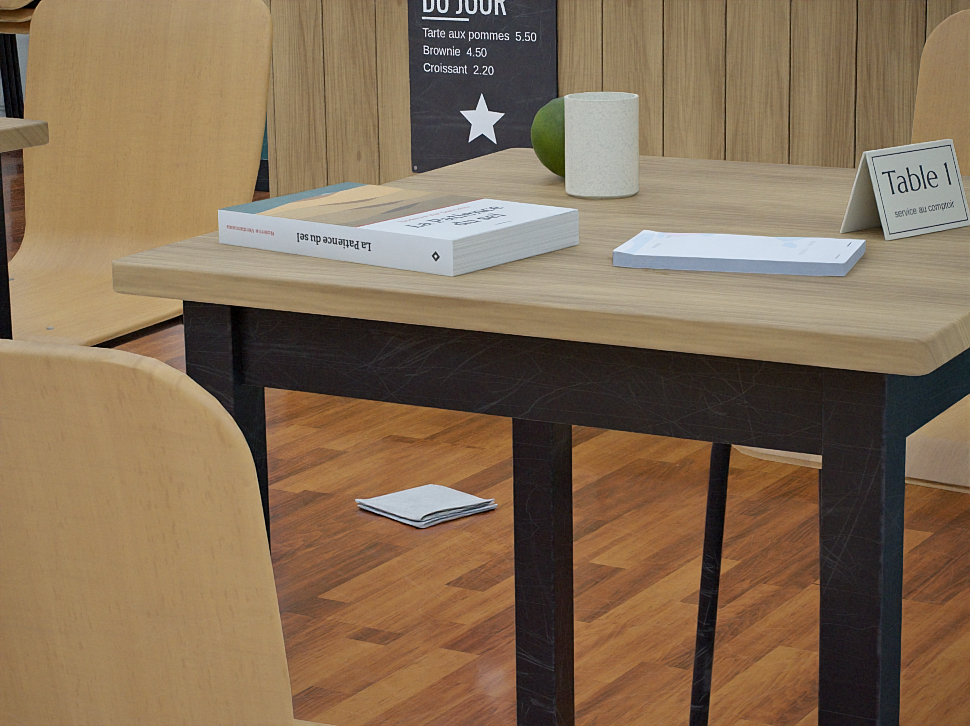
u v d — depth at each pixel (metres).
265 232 1.870
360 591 3.375
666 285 1.713
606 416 1.716
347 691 3.001
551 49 4.136
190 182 3.265
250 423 1.884
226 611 1.178
